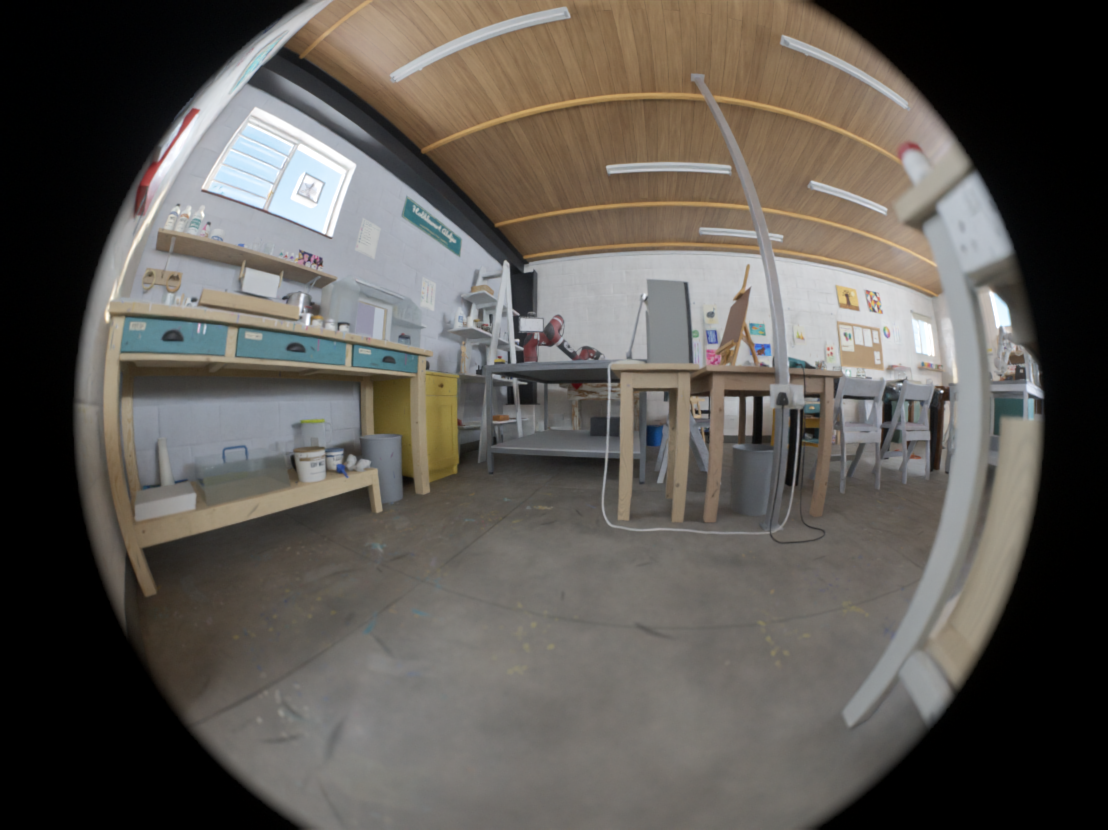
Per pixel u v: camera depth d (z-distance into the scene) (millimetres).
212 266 617
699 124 1429
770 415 3590
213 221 510
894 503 909
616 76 1088
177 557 335
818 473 1086
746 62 626
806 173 1515
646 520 1330
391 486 1492
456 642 545
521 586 816
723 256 3632
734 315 1846
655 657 496
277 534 847
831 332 3194
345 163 1283
